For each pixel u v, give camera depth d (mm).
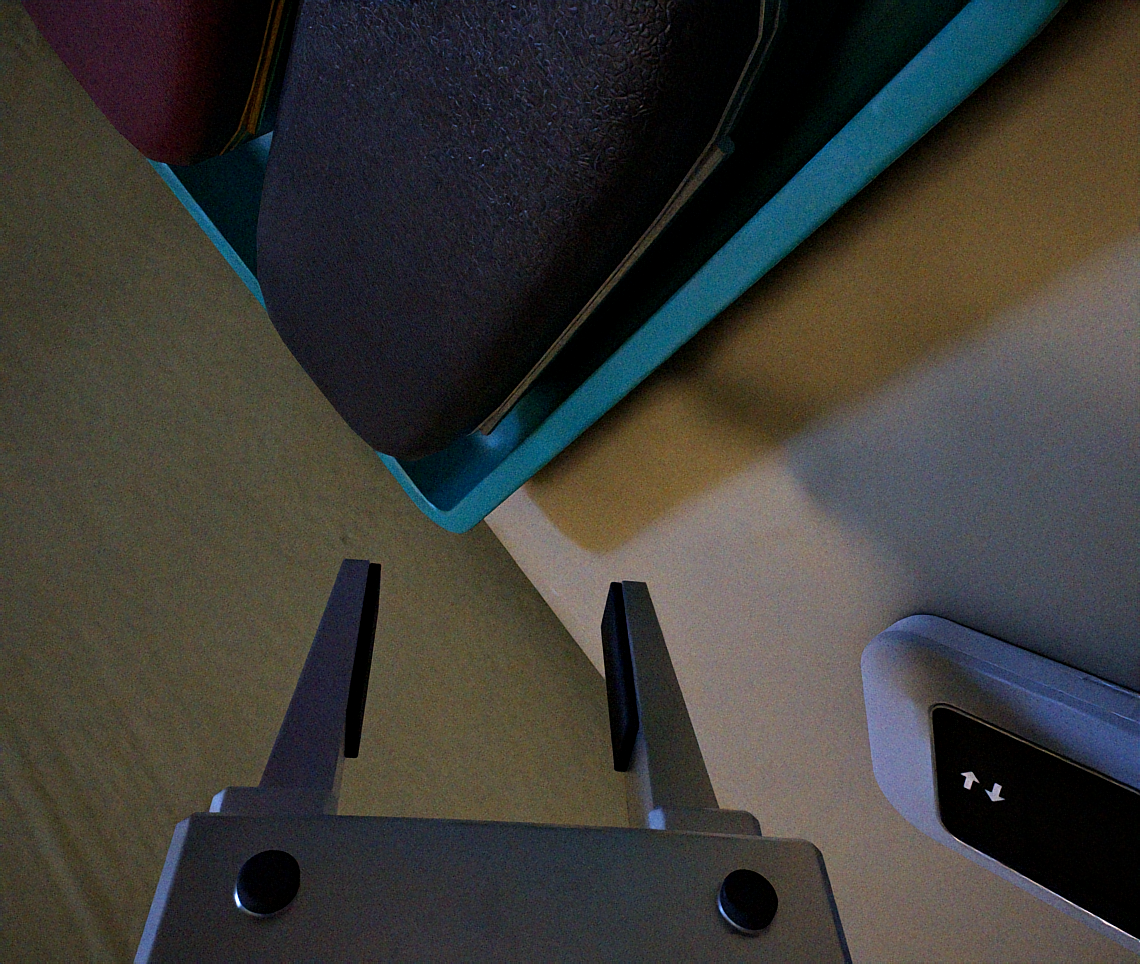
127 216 341
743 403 218
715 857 122
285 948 107
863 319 185
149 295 336
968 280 167
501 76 146
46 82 344
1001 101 150
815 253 185
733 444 228
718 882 120
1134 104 139
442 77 156
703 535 254
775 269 193
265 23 210
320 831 117
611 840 122
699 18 126
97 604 306
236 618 319
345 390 240
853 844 283
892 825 265
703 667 288
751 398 216
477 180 163
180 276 342
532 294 172
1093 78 141
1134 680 188
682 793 154
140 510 317
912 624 210
